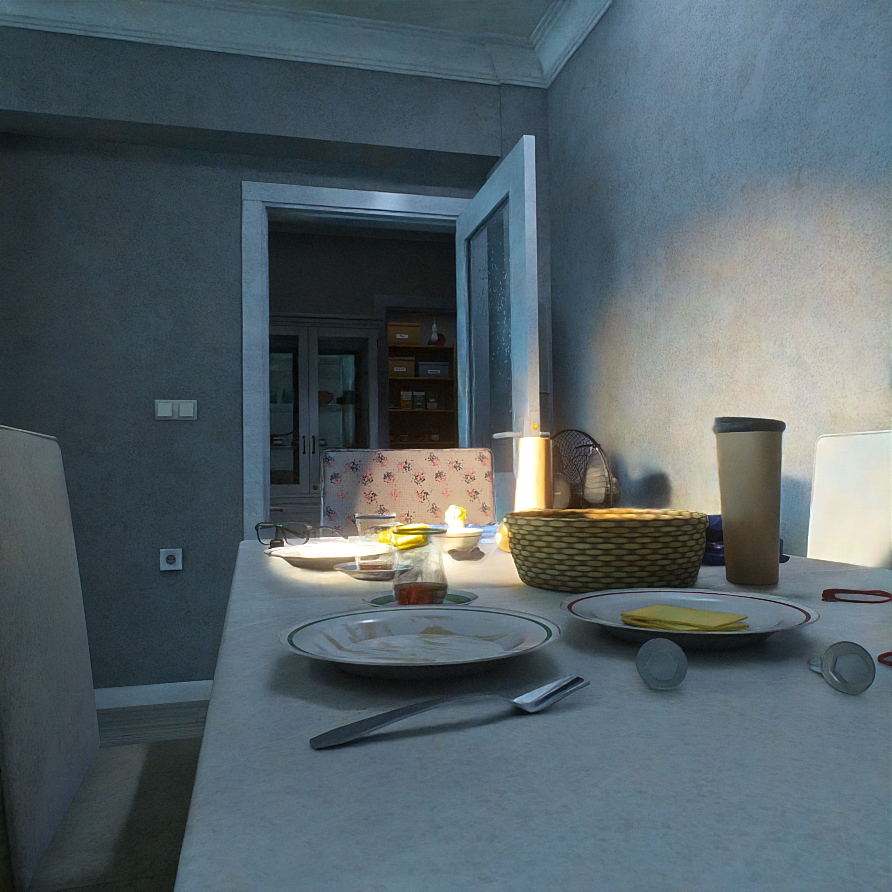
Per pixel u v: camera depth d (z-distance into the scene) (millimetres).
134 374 3037
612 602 707
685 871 263
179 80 2915
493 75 3214
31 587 954
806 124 1751
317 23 2960
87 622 2964
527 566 904
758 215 1919
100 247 3021
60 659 1038
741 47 1981
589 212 2874
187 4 2839
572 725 416
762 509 907
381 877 261
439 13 2951
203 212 3124
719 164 2077
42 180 2977
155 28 2871
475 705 454
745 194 1968
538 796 325
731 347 2030
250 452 3125
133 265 3050
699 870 263
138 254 3056
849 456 1475
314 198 3225
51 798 932
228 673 536
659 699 461
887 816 302
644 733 401
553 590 882
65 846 902
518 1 2883
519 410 2592
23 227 2954
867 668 461
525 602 812
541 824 299
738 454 914
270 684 506
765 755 368
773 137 1862
